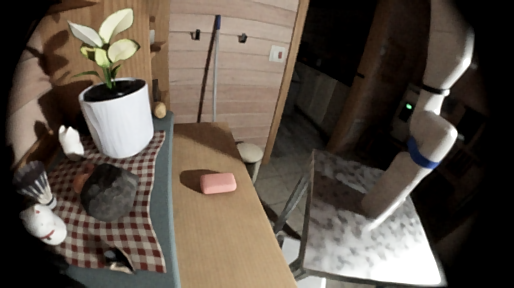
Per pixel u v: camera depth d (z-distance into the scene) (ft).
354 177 1.773
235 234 1.024
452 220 3.805
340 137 6.625
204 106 4.089
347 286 2.733
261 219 1.148
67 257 0.422
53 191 0.645
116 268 0.470
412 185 0.999
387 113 7.119
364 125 6.896
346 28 7.864
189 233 0.969
